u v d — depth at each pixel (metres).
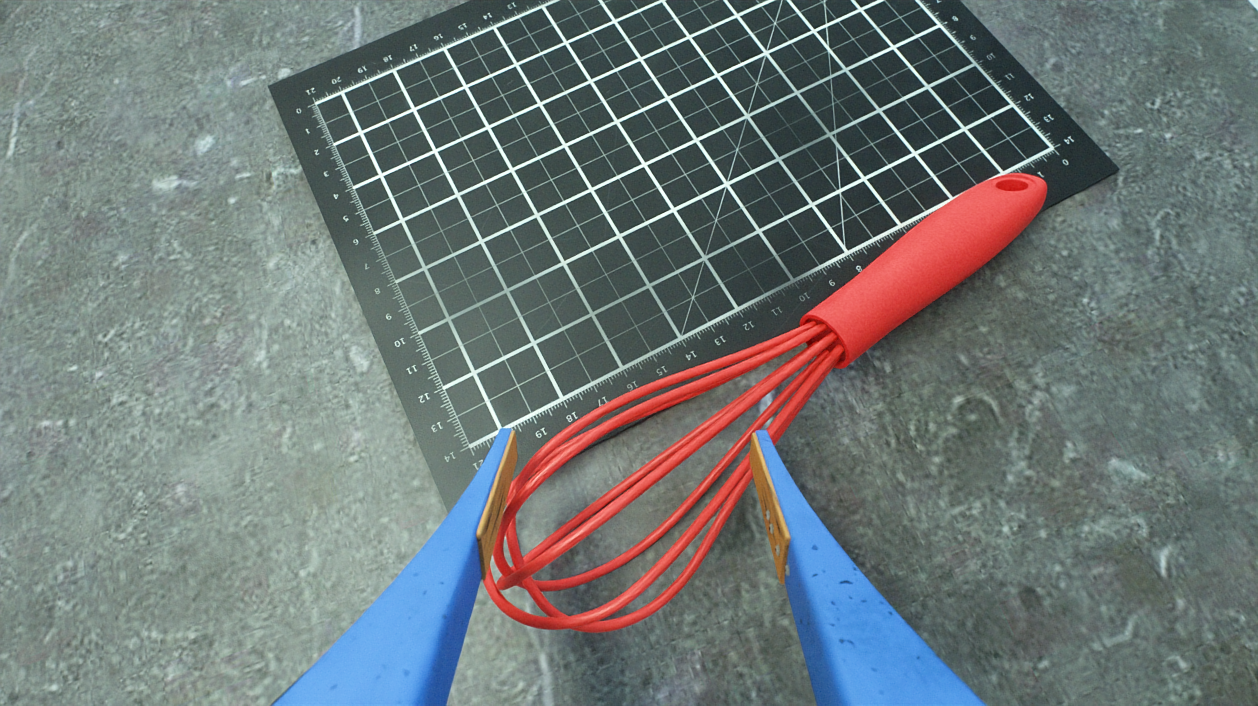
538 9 0.309
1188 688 0.208
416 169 0.282
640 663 0.216
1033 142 0.274
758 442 0.189
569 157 0.281
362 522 0.235
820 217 0.266
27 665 0.224
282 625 0.225
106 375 0.258
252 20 0.317
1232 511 0.225
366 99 0.296
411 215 0.274
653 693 0.213
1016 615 0.216
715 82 0.291
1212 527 0.223
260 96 0.301
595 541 0.230
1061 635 0.214
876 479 0.233
